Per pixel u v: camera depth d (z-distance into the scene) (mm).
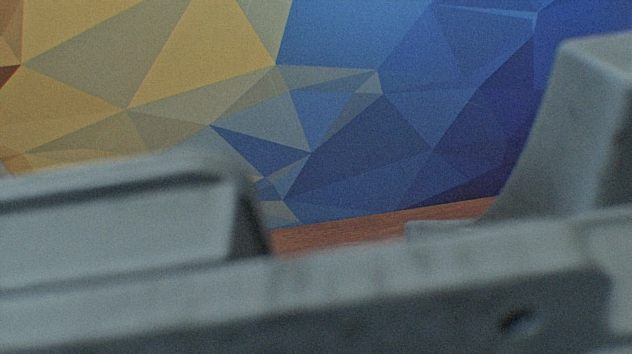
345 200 682
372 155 637
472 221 83
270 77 555
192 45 524
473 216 671
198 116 580
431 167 657
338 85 568
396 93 581
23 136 578
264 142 611
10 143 582
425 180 671
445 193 689
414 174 662
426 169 659
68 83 540
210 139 601
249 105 576
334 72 558
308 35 528
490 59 562
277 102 576
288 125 598
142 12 498
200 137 599
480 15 528
